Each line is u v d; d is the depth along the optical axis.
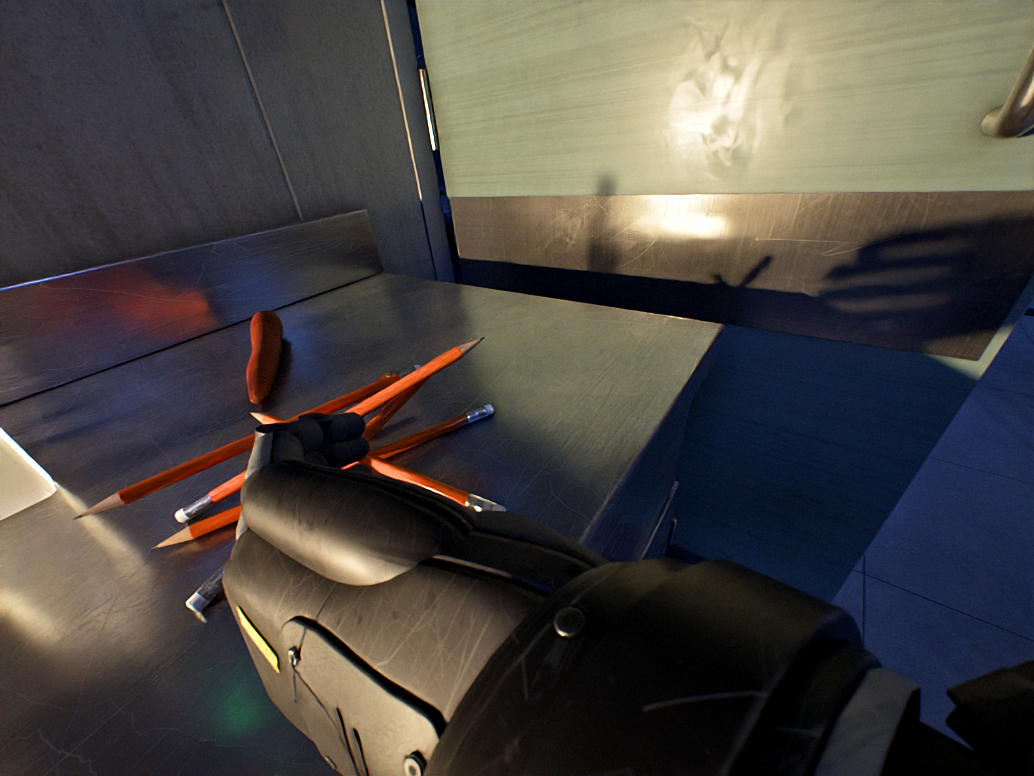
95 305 0.365
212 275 0.430
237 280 0.450
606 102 0.461
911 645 0.854
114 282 0.371
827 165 0.378
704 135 0.422
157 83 0.371
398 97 0.565
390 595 0.059
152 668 0.146
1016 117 0.270
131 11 0.347
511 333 0.368
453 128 0.598
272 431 0.110
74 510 0.221
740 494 0.615
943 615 0.897
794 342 0.468
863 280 0.402
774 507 0.591
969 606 0.908
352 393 0.254
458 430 0.250
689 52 0.396
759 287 0.460
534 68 0.489
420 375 0.221
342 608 0.063
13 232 0.328
